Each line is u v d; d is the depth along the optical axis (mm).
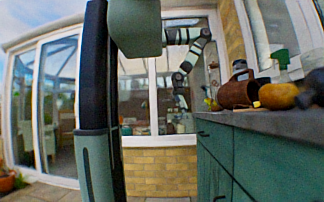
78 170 351
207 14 1355
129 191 1285
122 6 337
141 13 338
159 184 1266
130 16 340
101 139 365
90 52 378
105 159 369
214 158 509
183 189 1241
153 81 1384
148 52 495
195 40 690
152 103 1373
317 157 103
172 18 1412
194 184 1235
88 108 369
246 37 931
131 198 1238
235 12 1022
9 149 1584
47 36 1522
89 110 369
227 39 1216
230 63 1220
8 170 1191
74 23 1484
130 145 1281
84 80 374
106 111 411
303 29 432
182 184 1245
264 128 180
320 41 371
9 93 1633
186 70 653
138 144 1298
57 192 1222
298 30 461
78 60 1457
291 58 539
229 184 349
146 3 338
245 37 945
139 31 368
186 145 1231
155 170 1277
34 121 1481
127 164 1301
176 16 1394
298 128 116
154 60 1407
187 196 1246
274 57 485
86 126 367
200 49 653
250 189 238
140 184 1280
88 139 351
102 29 394
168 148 1276
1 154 1480
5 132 1554
